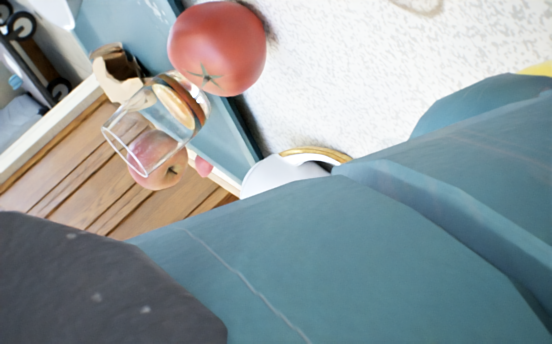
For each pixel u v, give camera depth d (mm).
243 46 556
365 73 521
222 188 3858
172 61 577
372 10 458
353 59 519
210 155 888
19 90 6288
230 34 553
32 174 4501
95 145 4446
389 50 476
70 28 733
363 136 595
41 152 4591
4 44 5418
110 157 4332
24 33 5535
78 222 4100
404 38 454
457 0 391
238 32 555
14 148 4621
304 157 670
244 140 745
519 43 378
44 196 4345
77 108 4672
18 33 5506
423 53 450
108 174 4248
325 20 509
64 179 4376
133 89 884
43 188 4384
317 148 661
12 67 5794
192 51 560
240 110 766
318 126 648
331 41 524
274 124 723
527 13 358
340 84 561
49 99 5715
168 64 819
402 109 518
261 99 701
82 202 4186
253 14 570
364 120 574
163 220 3878
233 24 555
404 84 492
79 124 4642
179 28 566
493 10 375
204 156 899
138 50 865
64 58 5796
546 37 360
